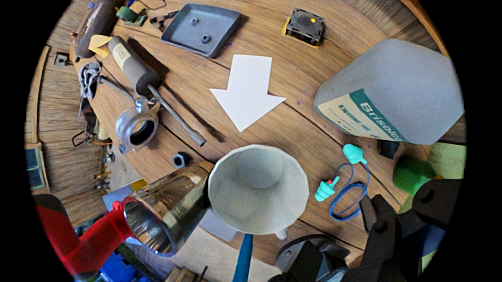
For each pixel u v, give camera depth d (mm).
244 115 221
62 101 571
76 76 630
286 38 198
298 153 216
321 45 190
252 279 1308
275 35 200
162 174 259
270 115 217
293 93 208
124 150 194
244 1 201
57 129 595
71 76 571
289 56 202
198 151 241
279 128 217
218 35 211
